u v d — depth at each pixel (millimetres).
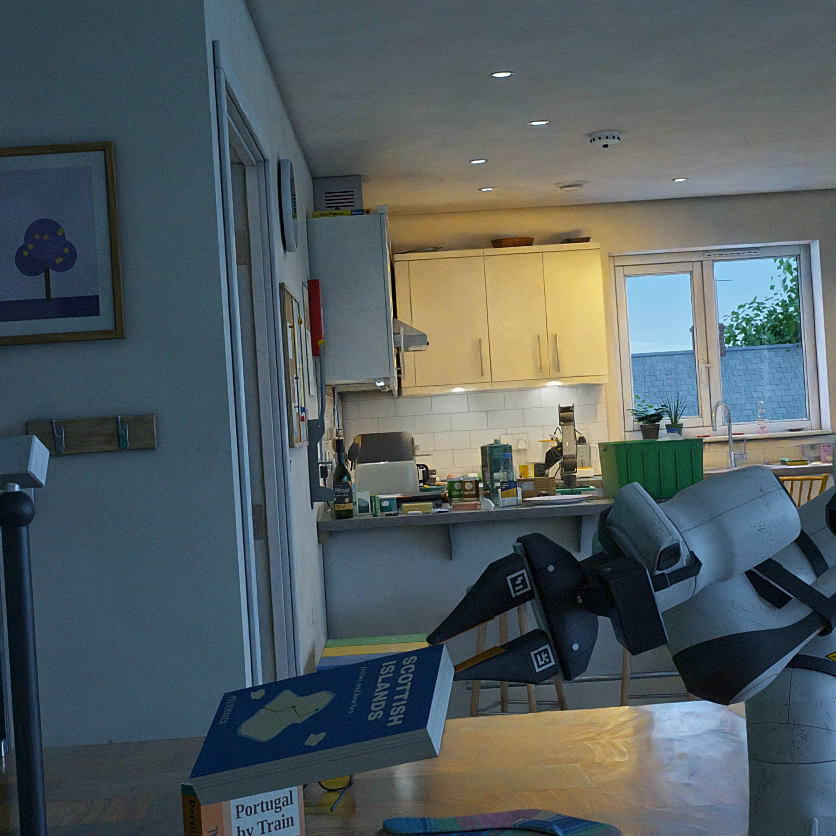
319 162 7123
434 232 9087
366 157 7069
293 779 1268
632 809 2219
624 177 8157
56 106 3379
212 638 3377
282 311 4985
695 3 4739
